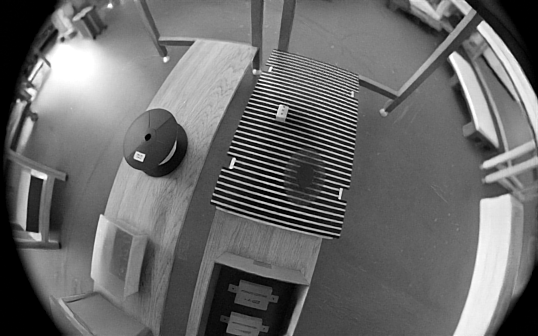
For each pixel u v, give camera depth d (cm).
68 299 19.1
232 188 42.6
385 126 85.0
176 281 55.7
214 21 99.9
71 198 56.8
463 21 26.3
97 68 82.4
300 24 105.0
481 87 132.9
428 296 60.0
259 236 47.6
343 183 45.5
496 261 49.1
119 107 74.5
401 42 117.7
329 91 53.9
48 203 42.8
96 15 77.1
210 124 55.8
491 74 174.8
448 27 144.4
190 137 53.9
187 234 62.0
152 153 42.8
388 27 123.8
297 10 112.0
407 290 61.2
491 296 39.4
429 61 48.2
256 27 58.7
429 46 128.9
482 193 82.1
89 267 48.9
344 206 43.8
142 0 45.4
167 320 49.3
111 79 79.8
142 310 35.7
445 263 65.8
